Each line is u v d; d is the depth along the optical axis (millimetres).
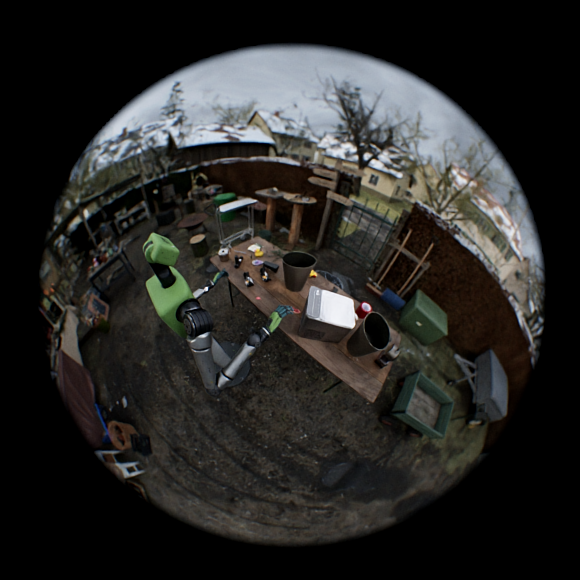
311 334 1050
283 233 3438
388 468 721
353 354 976
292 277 1167
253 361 1595
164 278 465
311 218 3286
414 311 1808
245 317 1941
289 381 1502
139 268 2223
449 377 1489
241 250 1613
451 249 1414
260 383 1446
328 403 1368
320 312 870
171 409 1007
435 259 1767
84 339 851
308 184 2554
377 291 2426
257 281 1344
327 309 951
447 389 1348
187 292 510
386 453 886
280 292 1297
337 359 978
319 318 843
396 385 1501
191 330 463
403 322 2055
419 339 1932
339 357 989
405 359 1754
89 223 1652
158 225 3413
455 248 1368
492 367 731
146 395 985
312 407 1331
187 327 473
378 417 1235
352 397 1418
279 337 1830
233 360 630
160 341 1482
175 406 1048
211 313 1897
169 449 664
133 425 637
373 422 1198
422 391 1149
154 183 3477
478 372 1022
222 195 3168
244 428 1094
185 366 1384
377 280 2797
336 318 944
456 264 1452
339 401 1386
